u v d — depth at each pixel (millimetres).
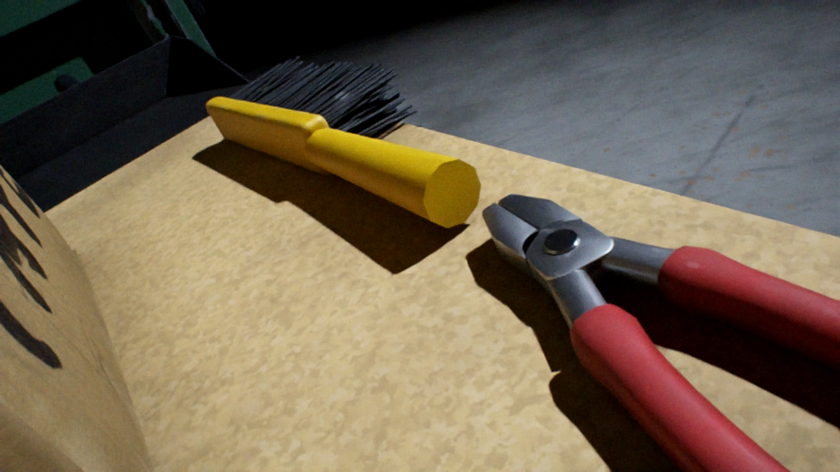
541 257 180
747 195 433
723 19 701
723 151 488
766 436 124
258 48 1835
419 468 150
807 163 437
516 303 187
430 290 210
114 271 338
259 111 369
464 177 225
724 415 119
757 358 140
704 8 750
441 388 170
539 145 617
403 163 235
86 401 169
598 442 138
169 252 330
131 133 627
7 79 959
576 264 172
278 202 329
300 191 330
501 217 206
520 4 1097
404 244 242
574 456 137
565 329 170
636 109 602
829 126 462
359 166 262
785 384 132
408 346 190
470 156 285
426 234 242
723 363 142
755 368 138
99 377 204
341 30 1557
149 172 485
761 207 417
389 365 186
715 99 560
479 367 171
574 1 985
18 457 130
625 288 175
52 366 164
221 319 248
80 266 342
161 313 273
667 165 501
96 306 297
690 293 148
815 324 126
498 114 722
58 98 670
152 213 396
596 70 719
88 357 210
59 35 980
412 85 944
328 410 180
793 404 128
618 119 599
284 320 229
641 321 162
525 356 168
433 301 204
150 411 214
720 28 684
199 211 365
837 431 120
